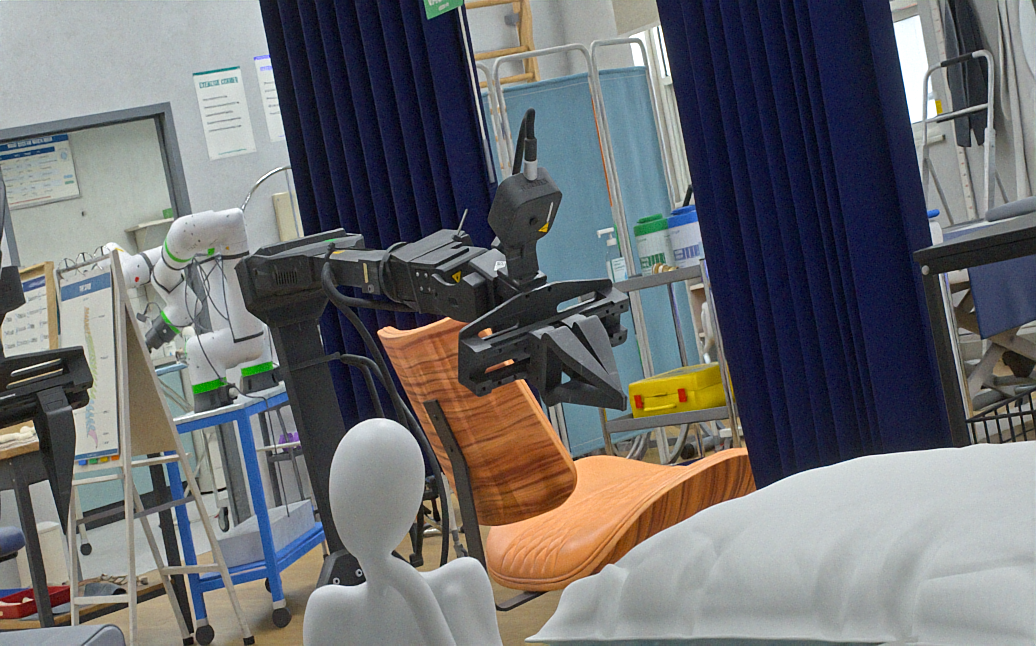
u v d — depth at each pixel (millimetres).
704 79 3504
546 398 1578
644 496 3734
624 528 3709
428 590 944
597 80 8711
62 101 10669
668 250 6420
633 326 8716
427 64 6585
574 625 1620
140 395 7556
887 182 3305
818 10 3270
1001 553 1312
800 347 3458
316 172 7141
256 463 7729
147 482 14489
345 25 6864
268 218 11354
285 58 7234
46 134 10661
